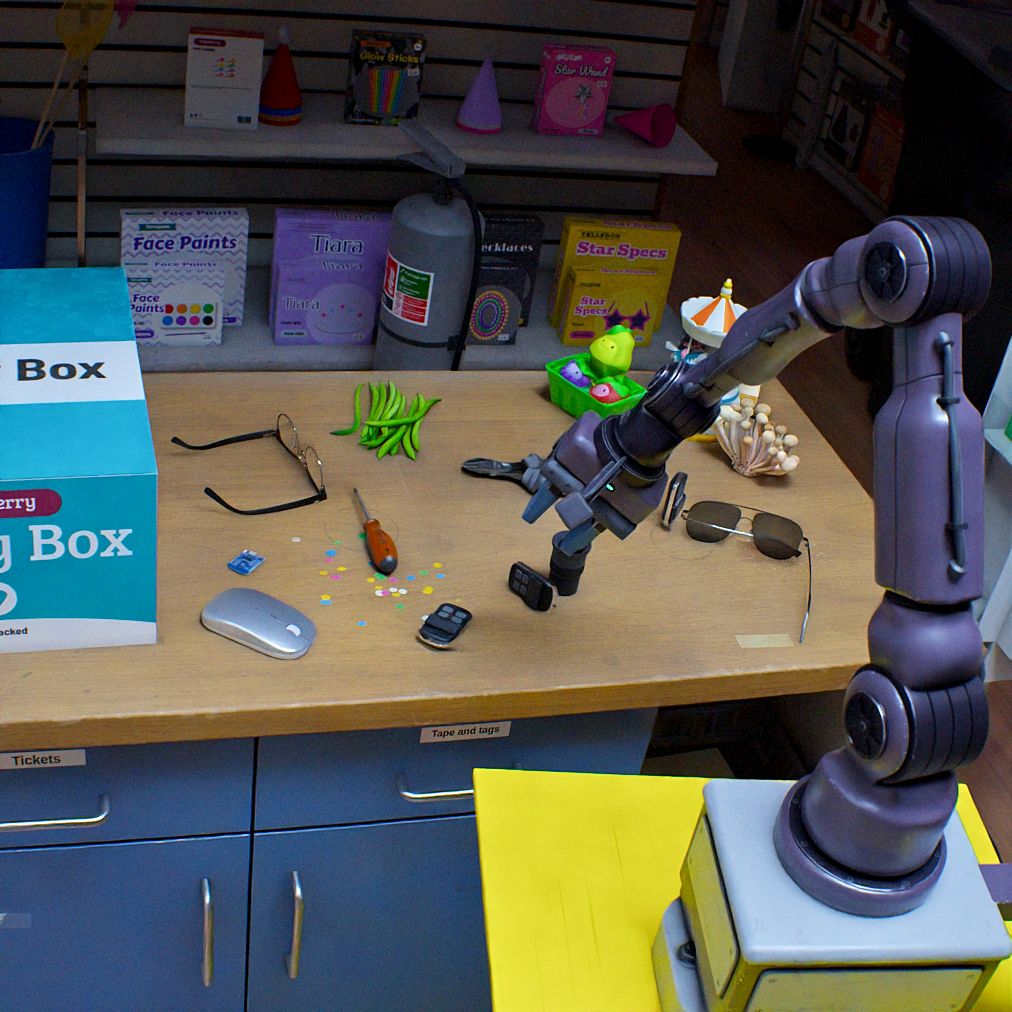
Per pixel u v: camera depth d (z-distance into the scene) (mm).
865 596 1529
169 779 1291
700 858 1059
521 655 1358
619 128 3579
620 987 1098
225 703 1237
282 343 3364
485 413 1724
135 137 3045
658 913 1169
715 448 1742
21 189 3121
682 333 1744
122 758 1260
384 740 1336
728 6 6724
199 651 1287
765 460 1658
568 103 3416
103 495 1177
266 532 1455
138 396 1275
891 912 966
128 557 1221
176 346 3286
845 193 5279
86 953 1405
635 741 1435
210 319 3272
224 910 1420
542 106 3401
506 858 1196
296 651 1296
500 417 1721
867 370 3908
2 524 1161
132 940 1411
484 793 1257
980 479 886
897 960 950
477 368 3463
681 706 1856
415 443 1629
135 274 3152
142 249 3211
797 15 5375
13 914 1342
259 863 1391
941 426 870
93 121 3339
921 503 881
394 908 1490
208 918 1368
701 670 1381
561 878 1187
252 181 3551
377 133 3275
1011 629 1999
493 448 1660
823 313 962
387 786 1374
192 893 1392
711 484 1670
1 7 3112
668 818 1265
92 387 1276
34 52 3198
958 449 866
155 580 1245
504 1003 1069
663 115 3523
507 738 1380
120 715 1203
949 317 876
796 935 945
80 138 4457
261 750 1300
